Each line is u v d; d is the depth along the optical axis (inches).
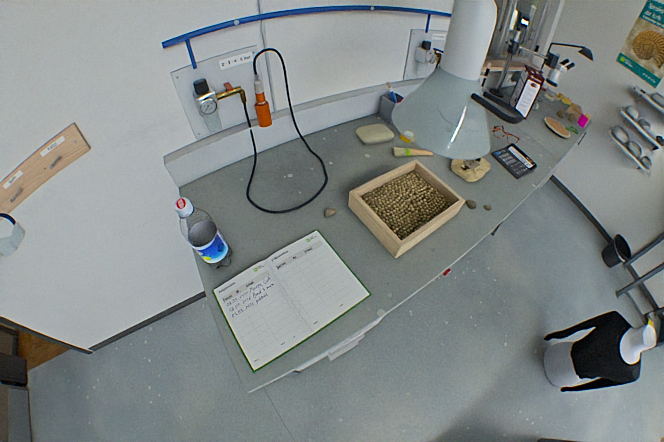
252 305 19.93
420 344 48.03
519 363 42.76
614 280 51.27
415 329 50.06
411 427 37.73
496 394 39.46
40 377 32.90
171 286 44.84
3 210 13.21
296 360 17.71
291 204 26.90
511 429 33.73
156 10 14.14
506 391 39.43
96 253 28.46
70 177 19.34
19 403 23.34
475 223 25.33
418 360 46.01
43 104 12.17
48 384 32.66
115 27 12.78
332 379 44.38
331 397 42.19
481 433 34.73
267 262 22.49
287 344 18.04
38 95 11.20
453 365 44.70
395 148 31.58
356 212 25.60
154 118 22.44
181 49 18.78
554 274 55.51
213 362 45.46
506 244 62.24
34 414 25.50
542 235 63.80
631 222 48.52
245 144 30.19
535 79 34.27
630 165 43.51
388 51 32.20
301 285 20.96
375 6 23.98
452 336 48.54
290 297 20.55
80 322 34.13
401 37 31.01
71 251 24.92
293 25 23.08
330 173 29.73
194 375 43.34
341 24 25.58
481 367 43.67
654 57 20.99
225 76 23.54
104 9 10.73
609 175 53.40
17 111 10.17
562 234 63.84
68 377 36.10
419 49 32.83
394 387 42.98
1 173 11.61
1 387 20.44
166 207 31.96
